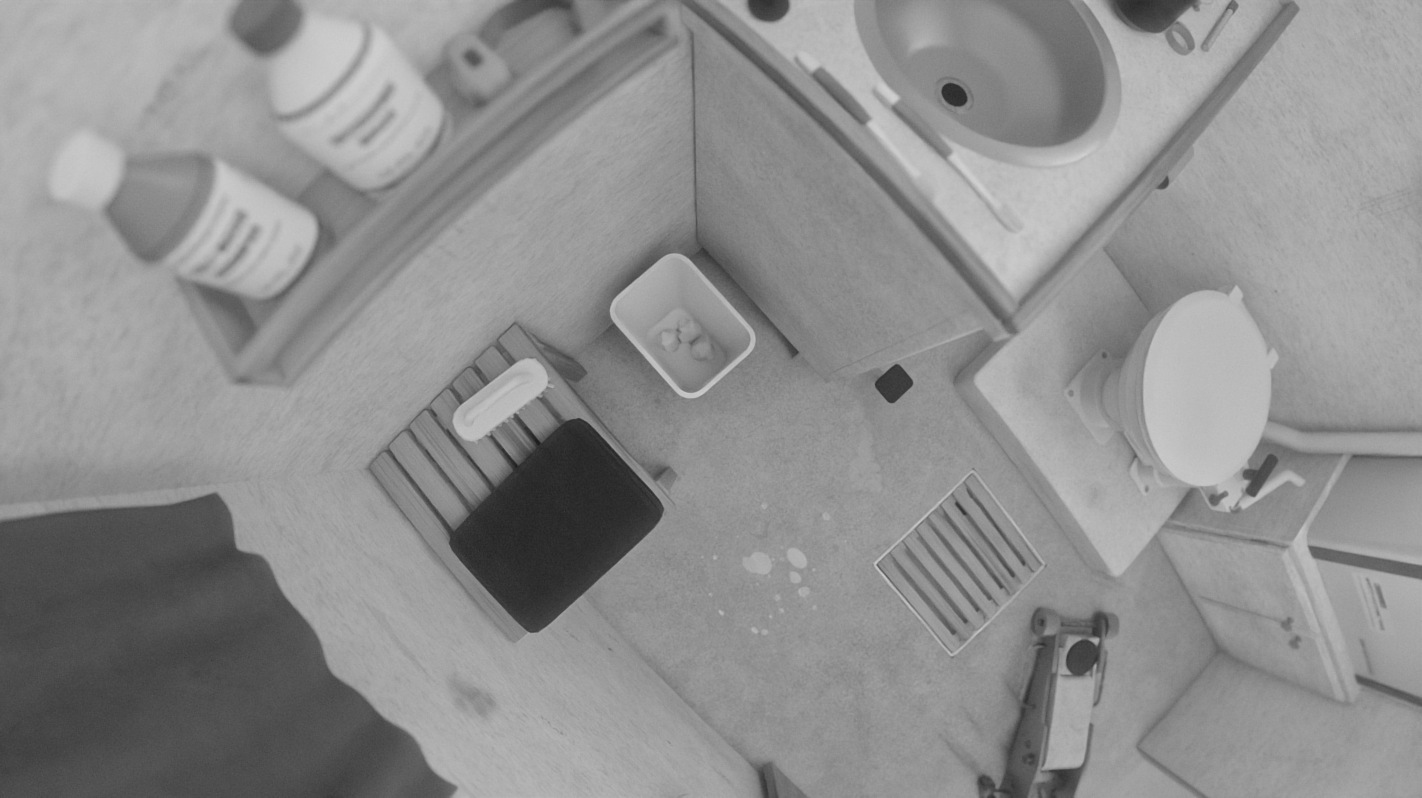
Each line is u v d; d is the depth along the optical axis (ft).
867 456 4.338
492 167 1.136
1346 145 1.720
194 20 0.614
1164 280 3.614
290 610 1.428
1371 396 2.359
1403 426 2.194
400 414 2.706
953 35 1.901
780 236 2.630
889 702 4.303
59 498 1.069
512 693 2.543
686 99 2.168
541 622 2.695
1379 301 2.008
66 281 0.743
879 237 1.856
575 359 4.351
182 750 0.833
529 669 2.848
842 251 2.191
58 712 0.640
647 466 4.337
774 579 4.322
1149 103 1.541
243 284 0.947
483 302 2.433
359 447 2.614
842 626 4.315
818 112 1.476
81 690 0.717
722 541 4.327
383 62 0.809
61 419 0.935
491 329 2.744
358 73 0.776
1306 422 3.022
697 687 4.306
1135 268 3.818
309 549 2.035
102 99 0.577
